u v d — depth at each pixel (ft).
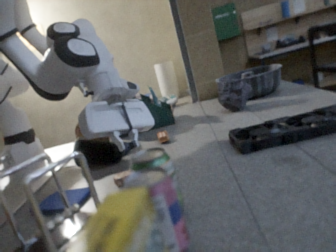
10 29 2.212
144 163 1.333
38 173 1.271
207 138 2.632
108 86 2.219
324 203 1.260
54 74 2.145
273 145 2.002
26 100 6.506
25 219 2.005
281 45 12.691
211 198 1.573
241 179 1.687
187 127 3.229
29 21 3.412
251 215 1.326
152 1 5.600
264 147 2.014
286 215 1.253
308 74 14.241
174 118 3.690
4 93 3.511
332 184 1.382
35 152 3.769
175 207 1.094
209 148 2.357
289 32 13.746
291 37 12.586
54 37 3.078
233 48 14.316
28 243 1.532
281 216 1.256
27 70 2.282
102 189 2.144
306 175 1.528
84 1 5.751
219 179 1.767
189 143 2.638
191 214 1.473
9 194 2.801
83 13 5.819
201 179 1.837
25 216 2.057
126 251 0.609
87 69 2.202
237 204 1.444
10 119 3.589
